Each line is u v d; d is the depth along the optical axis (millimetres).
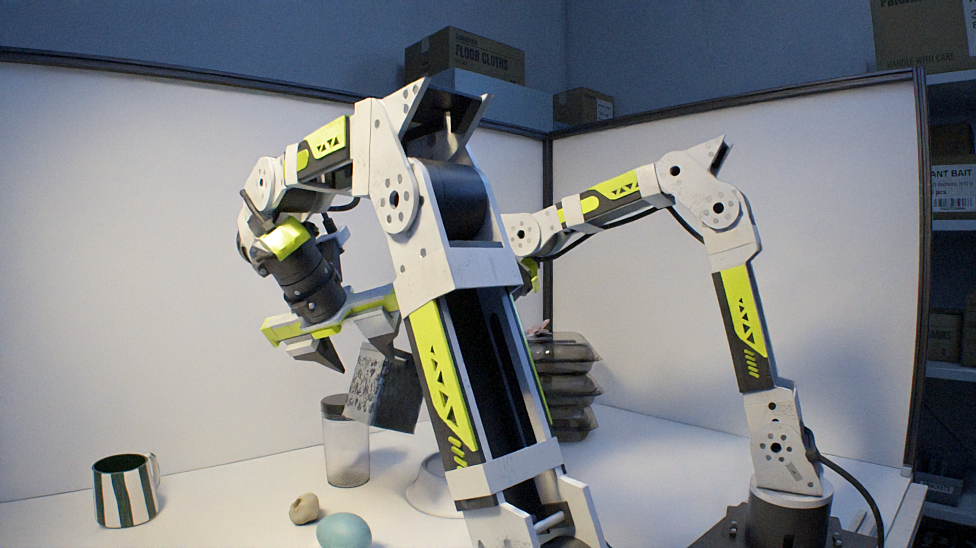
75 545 574
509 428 353
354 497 795
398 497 800
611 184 614
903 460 788
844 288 885
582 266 1352
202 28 1652
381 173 354
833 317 901
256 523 692
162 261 821
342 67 2018
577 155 1348
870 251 847
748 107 1005
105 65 722
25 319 679
